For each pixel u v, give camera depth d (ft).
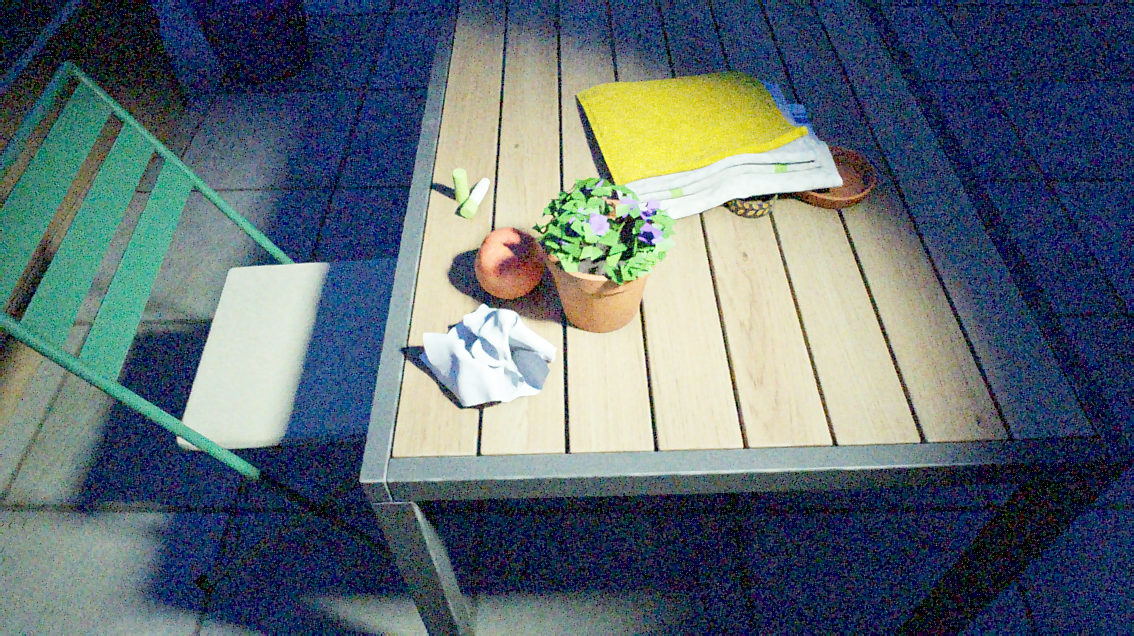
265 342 4.040
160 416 3.329
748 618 4.651
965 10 9.297
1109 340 5.947
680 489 2.684
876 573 4.804
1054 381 2.805
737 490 2.695
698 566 4.868
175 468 5.425
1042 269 6.455
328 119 8.136
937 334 2.965
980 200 3.459
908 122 3.851
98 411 5.763
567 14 4.644
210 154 7.800
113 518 5.187
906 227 3.358
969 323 2.995
